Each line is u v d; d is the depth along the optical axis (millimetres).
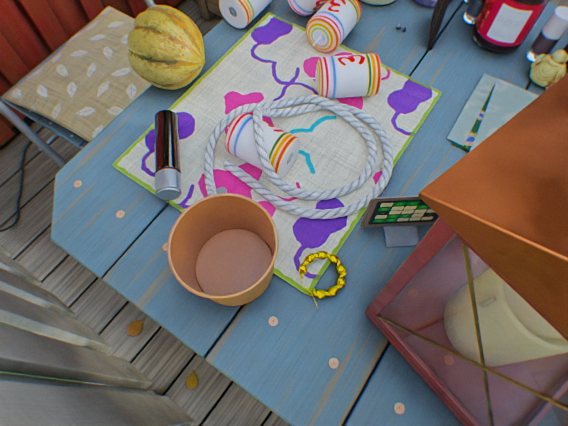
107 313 1116
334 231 434
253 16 557
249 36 564
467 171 176
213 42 563
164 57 458
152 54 456
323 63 472
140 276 415
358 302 402
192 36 472
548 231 140
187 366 1054
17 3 1157
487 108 502
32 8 1180
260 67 538
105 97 801
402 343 351
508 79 529
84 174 470
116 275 416
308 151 479
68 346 714
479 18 536
